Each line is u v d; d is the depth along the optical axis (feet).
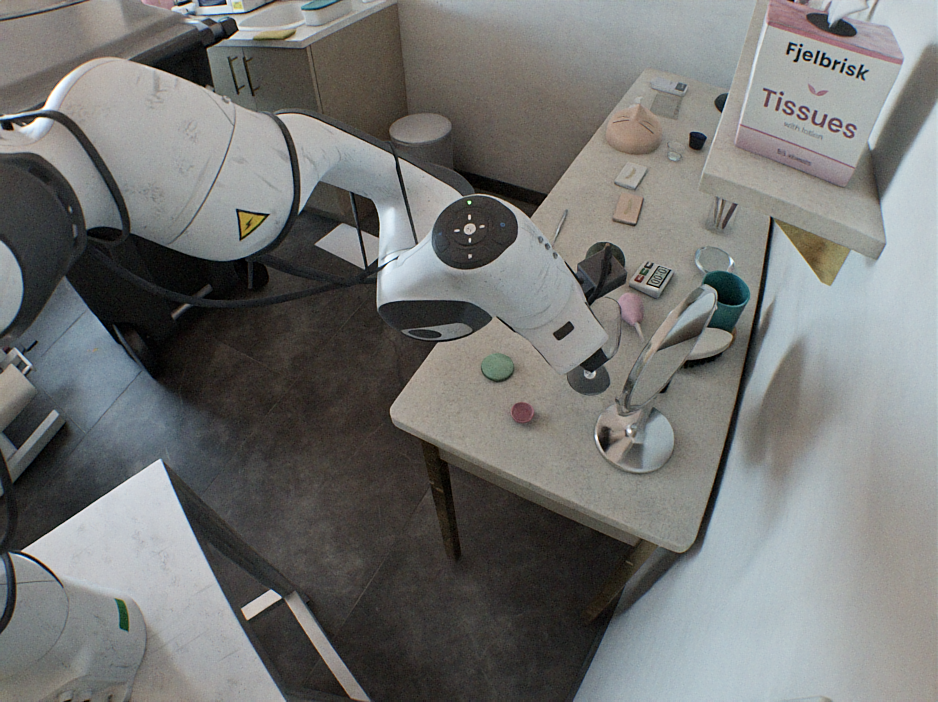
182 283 5.927
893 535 0.698
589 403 2.585
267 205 1.085
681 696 1.360
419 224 1.639
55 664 1.408
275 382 5.783
